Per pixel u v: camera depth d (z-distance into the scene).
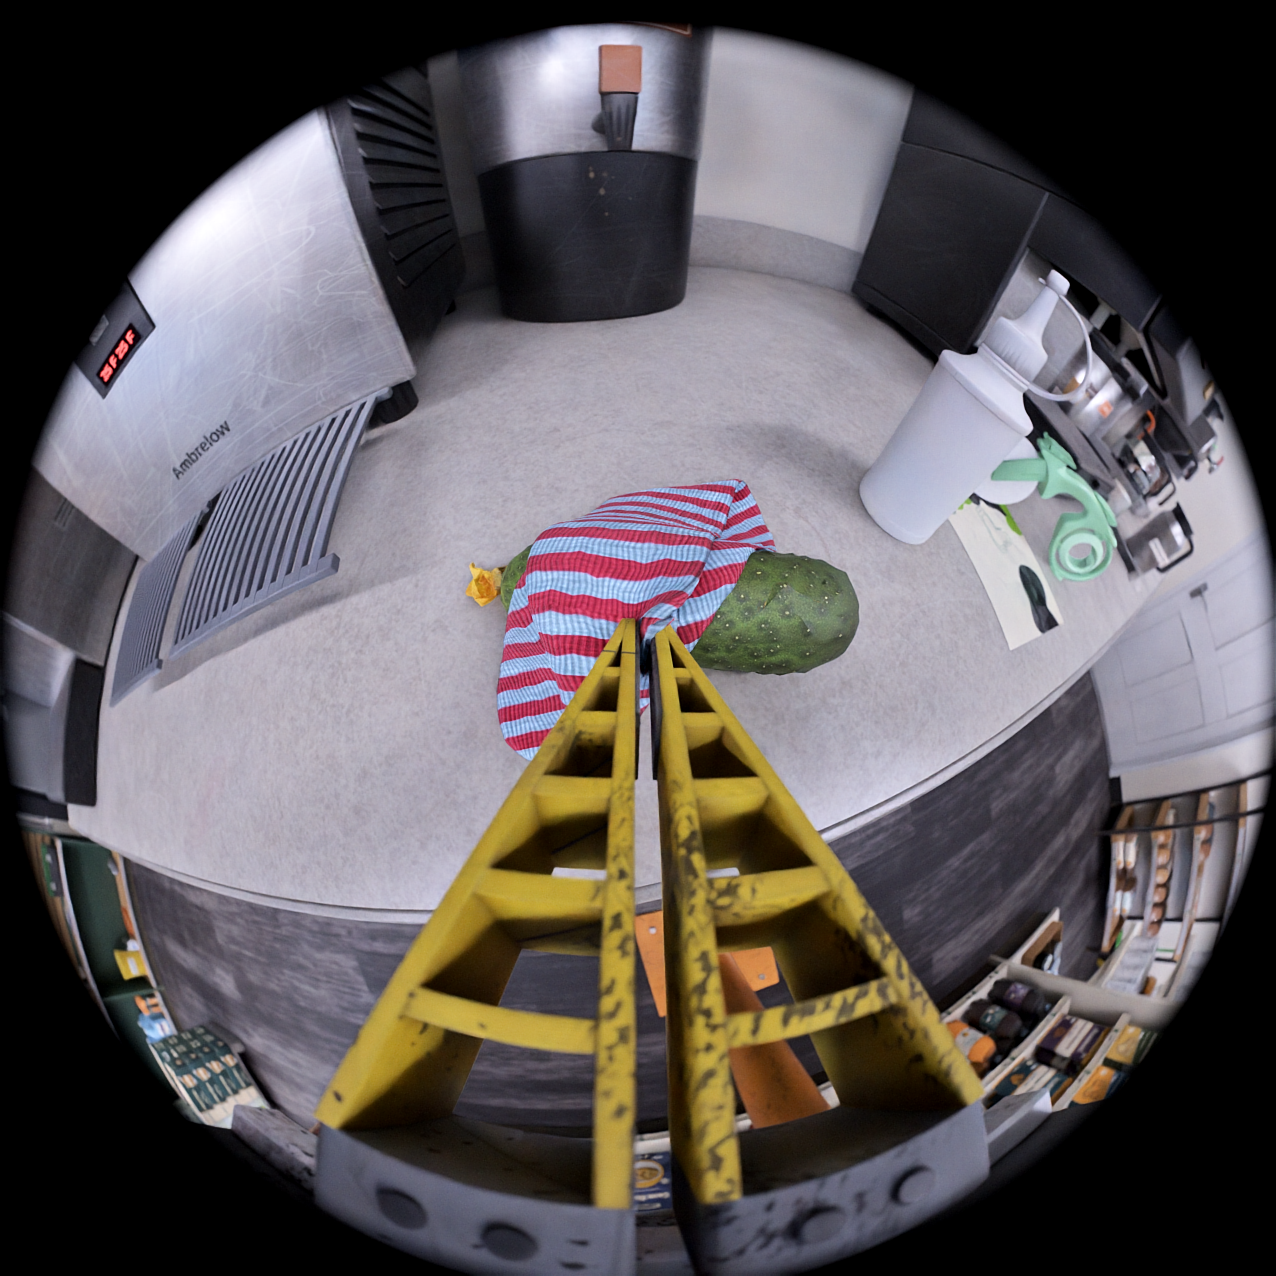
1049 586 0.186
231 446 0.127
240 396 0.101
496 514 0.179
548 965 0.819
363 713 0.145
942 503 0.143
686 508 0.155
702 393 0.217
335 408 0.159
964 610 0.171
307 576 0.111
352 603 0.163
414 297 0.142
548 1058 0.697
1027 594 0.179
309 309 0.084
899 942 0.818
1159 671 0.593
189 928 0.565
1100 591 0.196
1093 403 0.269
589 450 0.194
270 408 0.126
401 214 0.082
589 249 0.182
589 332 0.251
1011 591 0.178
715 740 0.065
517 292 0.230
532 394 0.215
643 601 0.107
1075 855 0.825
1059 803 0.927
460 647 0.156
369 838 0.128
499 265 0.204
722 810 0.051
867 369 0.259
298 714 0.143
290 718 0.142
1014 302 0.126
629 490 0.184
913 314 0.270
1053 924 0.612
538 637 0.127
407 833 0.130
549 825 0.052
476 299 0.308
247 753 0.133
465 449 0.196
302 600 0.163
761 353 0.246
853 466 0.201
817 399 0.225
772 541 0.167
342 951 0.753
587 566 0.110
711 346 0.245
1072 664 0.164
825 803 0.139
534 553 0.115
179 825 0.108
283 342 0.092
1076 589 0.190
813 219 0.255
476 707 0.148
